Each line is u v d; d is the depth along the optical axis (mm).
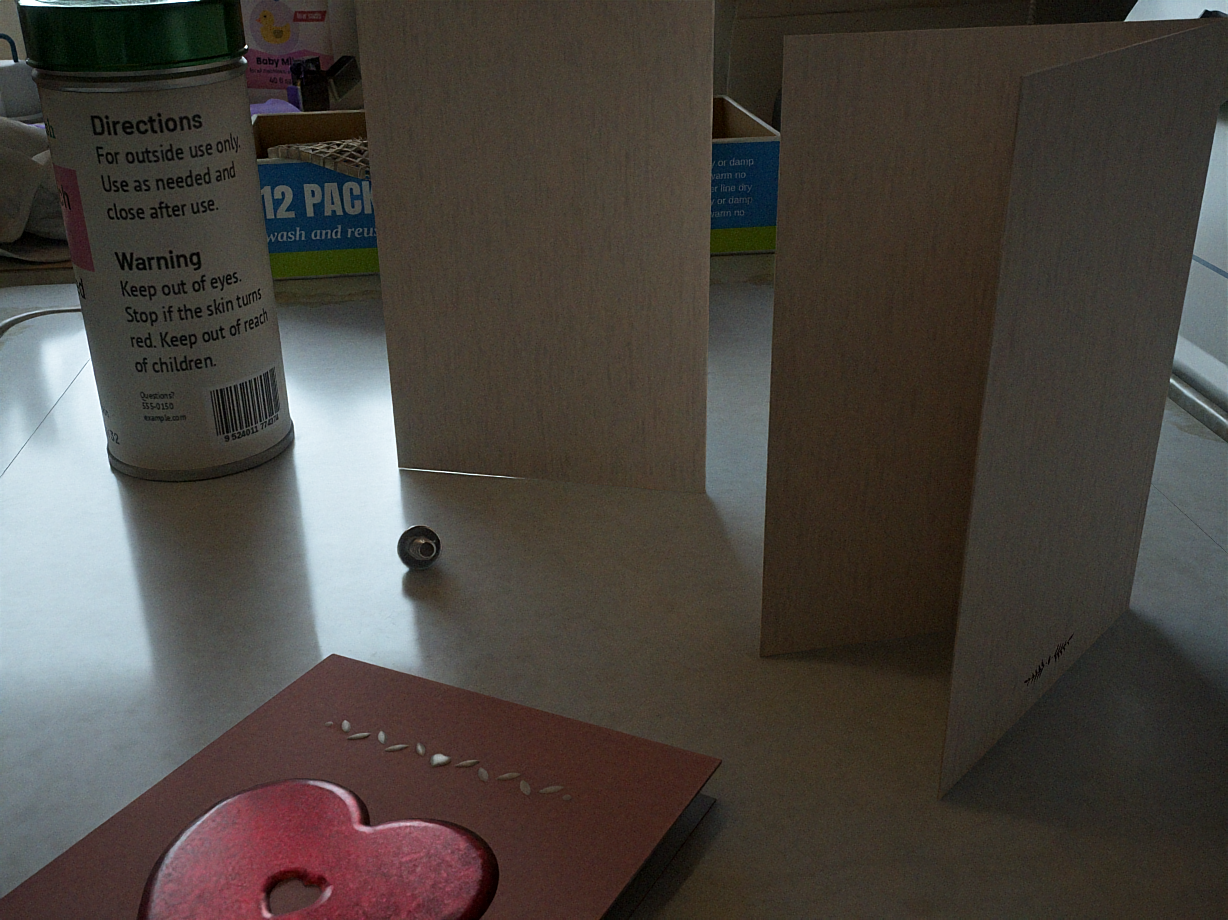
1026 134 221
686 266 383
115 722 308
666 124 367
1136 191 267
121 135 380
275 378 439
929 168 284
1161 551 376
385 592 361
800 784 284
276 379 440
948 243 292
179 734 303
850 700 312
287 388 502
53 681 324
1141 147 263
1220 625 340
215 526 398
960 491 321
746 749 295
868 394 304
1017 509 266
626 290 391
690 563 374
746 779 286
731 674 323
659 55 360
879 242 289
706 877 259
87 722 308
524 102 373
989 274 298
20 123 707
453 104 378
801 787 283
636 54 361
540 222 387
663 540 386
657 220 379
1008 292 233
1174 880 256
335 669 318
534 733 287
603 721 306
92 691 320
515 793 268
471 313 405
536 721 291
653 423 407
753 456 439
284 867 251
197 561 378
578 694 316
